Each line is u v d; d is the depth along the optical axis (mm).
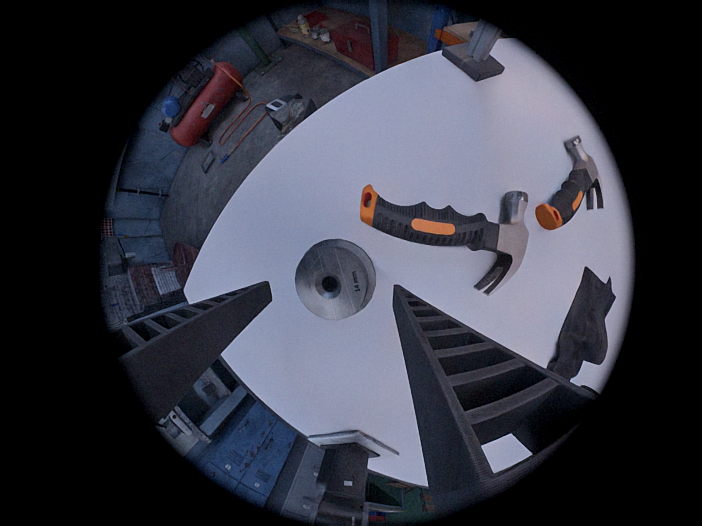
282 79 788
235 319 66
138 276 622
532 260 114
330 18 461
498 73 78
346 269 112
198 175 1010
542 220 101
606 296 90
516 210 96
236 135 908
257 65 764
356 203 128
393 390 153
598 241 91
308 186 130
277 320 155
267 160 131
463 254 124
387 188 123
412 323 53
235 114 877
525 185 105
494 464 180
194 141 784
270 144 892
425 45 476
